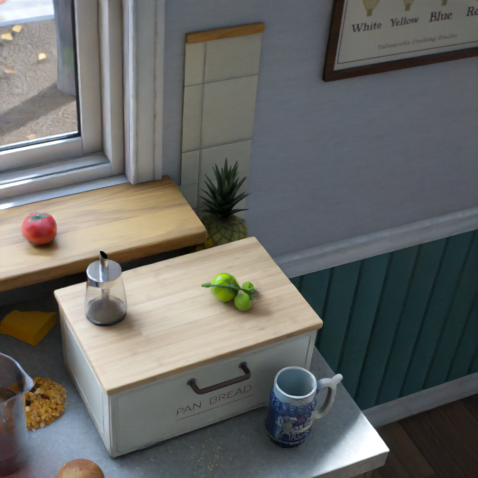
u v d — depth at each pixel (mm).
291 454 1614
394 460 2768
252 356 1558
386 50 1836
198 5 1588
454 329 2666
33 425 1620
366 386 2677
